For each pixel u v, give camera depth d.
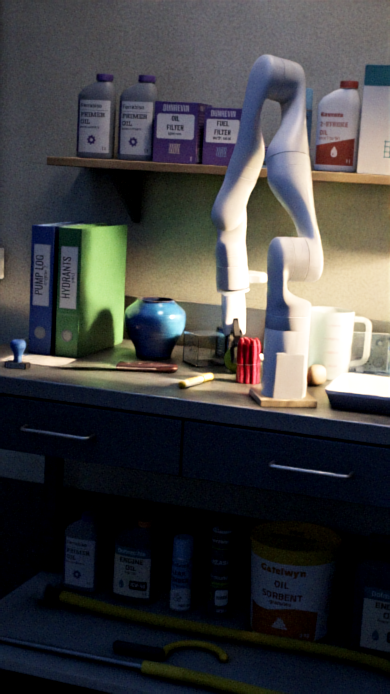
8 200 3.102
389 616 2.650
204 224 2.916
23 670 2.551
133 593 2.921
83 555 2.960
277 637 2.690
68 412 2.386
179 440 2.307
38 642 2.661
